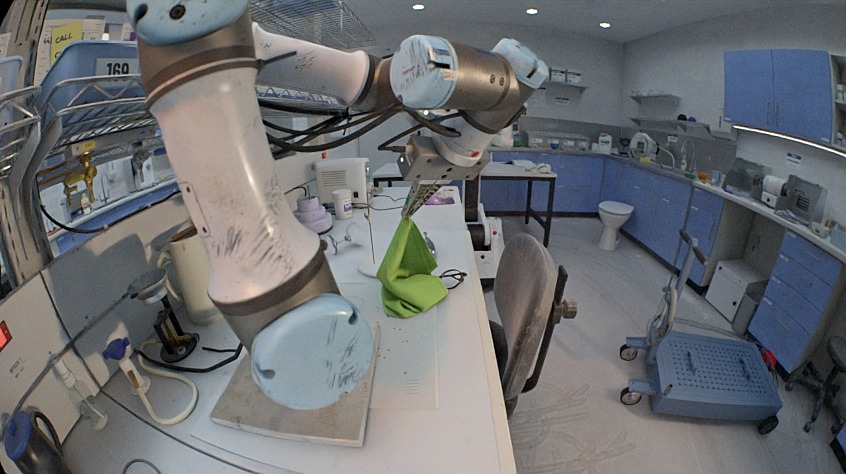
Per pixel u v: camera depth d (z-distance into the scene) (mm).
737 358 966
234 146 124
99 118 151
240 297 141
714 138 1946
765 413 639
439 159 354
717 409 784
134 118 250
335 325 175
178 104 96
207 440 230
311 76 226
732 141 1711
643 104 3058
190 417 256
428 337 445
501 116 293
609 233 2675
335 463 244
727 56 1297
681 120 2257
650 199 2455
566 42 3248
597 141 3798
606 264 2442
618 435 953
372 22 3080
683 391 906
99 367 229
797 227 821
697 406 834
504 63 241
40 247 137
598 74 3402
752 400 702
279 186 163
